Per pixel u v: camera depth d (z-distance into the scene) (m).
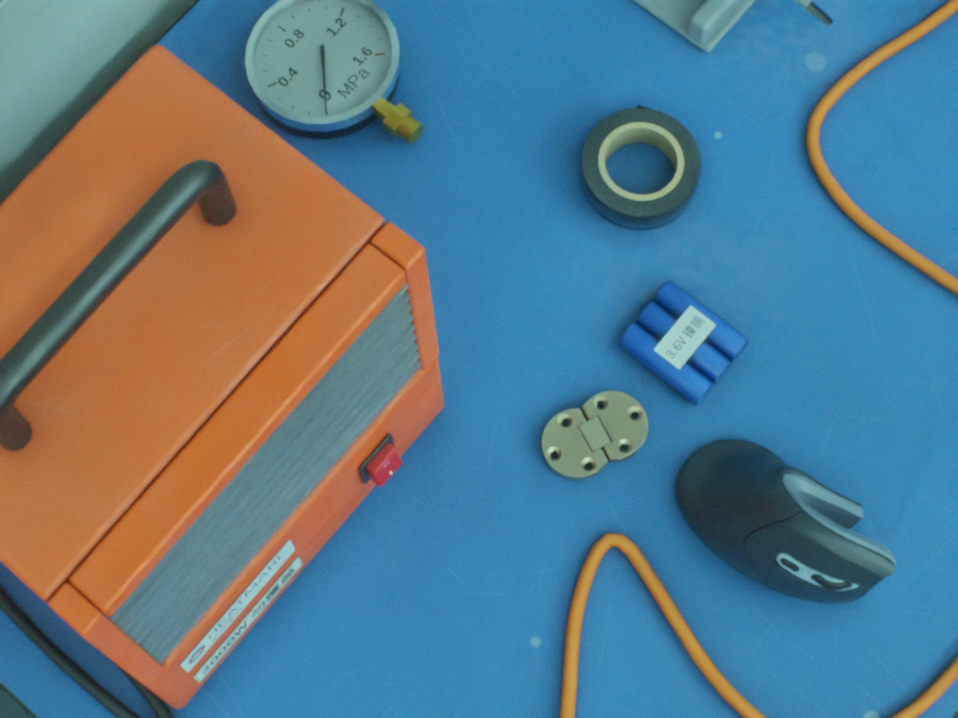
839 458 0.904
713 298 0.933
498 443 0.911
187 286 0.716
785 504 0.838
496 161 0.960
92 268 0.669
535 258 0.942
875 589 0.882
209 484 0.690
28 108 0.959
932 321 0.926
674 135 0.943
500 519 0.898
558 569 0.890
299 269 0.717
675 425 0.912
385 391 0.805
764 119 0.965
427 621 0.883
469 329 0.930
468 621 0.882
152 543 0.683
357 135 0.967
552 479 0.904
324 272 0.716
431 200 0.954
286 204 0.726
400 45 0.984
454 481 0.905
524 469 0.906
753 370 0.920
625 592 0.885
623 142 0.957
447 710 0.869
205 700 0.872
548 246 0.944
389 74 0.950
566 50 0.980
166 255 0.720
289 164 0.732
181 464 0.692
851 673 0.869
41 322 0.663
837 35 0.980
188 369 0.705
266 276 0.716
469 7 0.990
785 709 0.864
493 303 0.935
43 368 0.706
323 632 0.882
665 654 0.875
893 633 0.875
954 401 0.912
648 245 0.943
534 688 0.871
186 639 0.797
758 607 0.881
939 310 0.928
